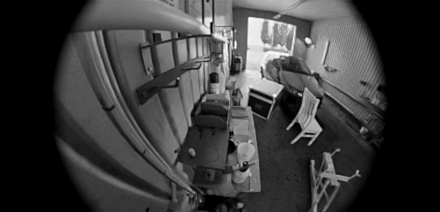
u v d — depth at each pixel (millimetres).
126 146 143
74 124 53
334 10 1514
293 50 4856
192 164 345
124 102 146
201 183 520
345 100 2210
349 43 1666
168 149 306
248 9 4052
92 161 73
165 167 279
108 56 100
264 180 1127
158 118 258
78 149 57
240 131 907
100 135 91
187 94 451
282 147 1578
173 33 273
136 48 149
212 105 565
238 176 435
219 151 396
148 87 201
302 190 858
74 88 52
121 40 109
